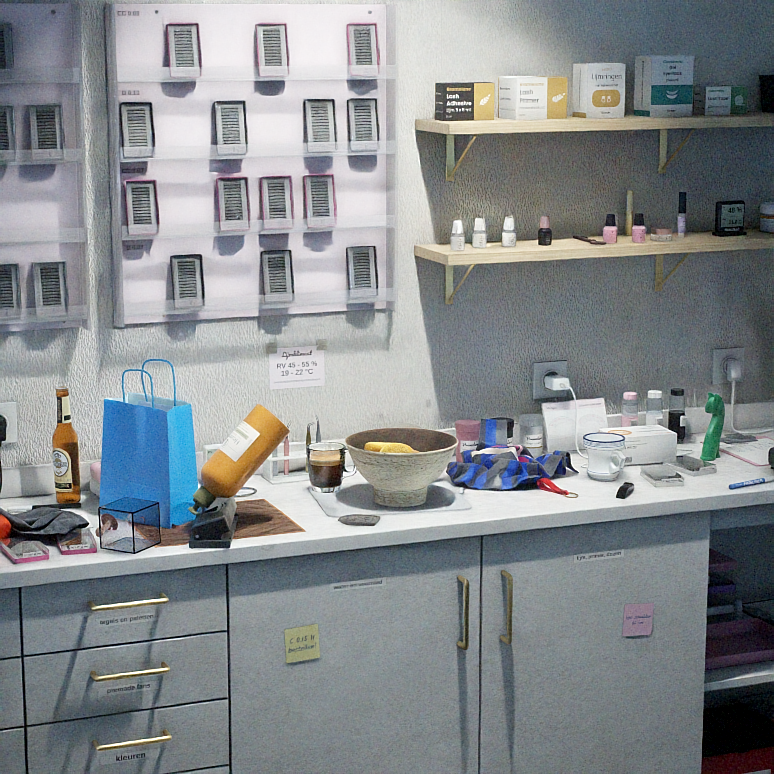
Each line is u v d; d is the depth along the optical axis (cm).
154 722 329.0
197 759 333.4
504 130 366.3
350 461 385.4
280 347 376.6
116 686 325.0
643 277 404.8
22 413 359.5
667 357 410.9
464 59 379.7
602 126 374.1
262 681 335.3
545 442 401.7
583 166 394.3
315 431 383.0
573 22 387.2
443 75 378.6
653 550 361.0
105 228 358.7
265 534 334.7
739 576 428.1
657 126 378.7
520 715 356.8
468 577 346.9
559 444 396.2
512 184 389.0
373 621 341.3
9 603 315.0
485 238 377.3
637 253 382.6
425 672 347.3
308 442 375.5
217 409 374.1
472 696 352.1
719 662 383.5
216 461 333.4
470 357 392.9
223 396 374.1
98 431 365.8
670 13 395.1
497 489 367.0
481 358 393.9
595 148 394.6
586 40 389.1
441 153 381.7
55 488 355.5
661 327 408.9
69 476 353.8
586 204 396.3
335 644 339.3
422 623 345.1
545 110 375.6
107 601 321.4
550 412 397.1
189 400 371.6
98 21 350.8
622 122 375.6
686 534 363.1
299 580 334.2
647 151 399.3
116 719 326.2
